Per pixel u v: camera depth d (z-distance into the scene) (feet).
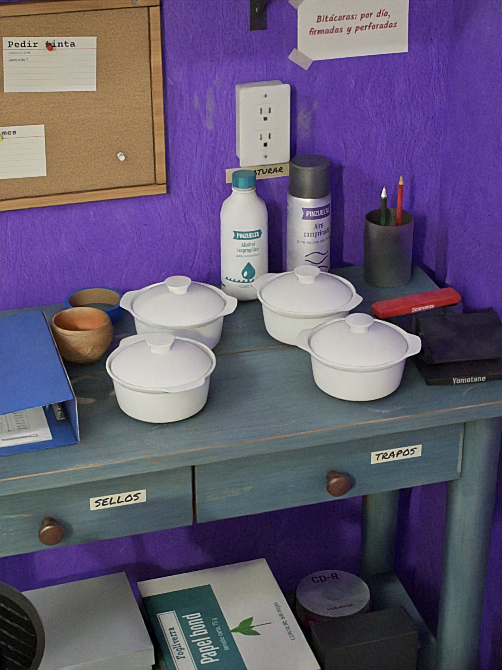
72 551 7.270
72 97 6.068
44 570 7.276
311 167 6.279
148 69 6.108
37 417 5.513
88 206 6.381
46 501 5.396
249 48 6.245
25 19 5.851
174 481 5.526
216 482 5.588
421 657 6.880
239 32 6.196
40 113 6.061
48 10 5.844
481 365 5.837
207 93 6.288
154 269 6.631
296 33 6.275
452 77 6.545
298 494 5.737
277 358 5.986
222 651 6.550
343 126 6.562
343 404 5.626
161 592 6.960
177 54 6.161
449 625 6.363
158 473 5.486
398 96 6.570
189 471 5.524
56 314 5.982
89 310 6.054
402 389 5.735
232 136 6.423
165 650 6.559
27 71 5.955
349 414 5.554
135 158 6.287
